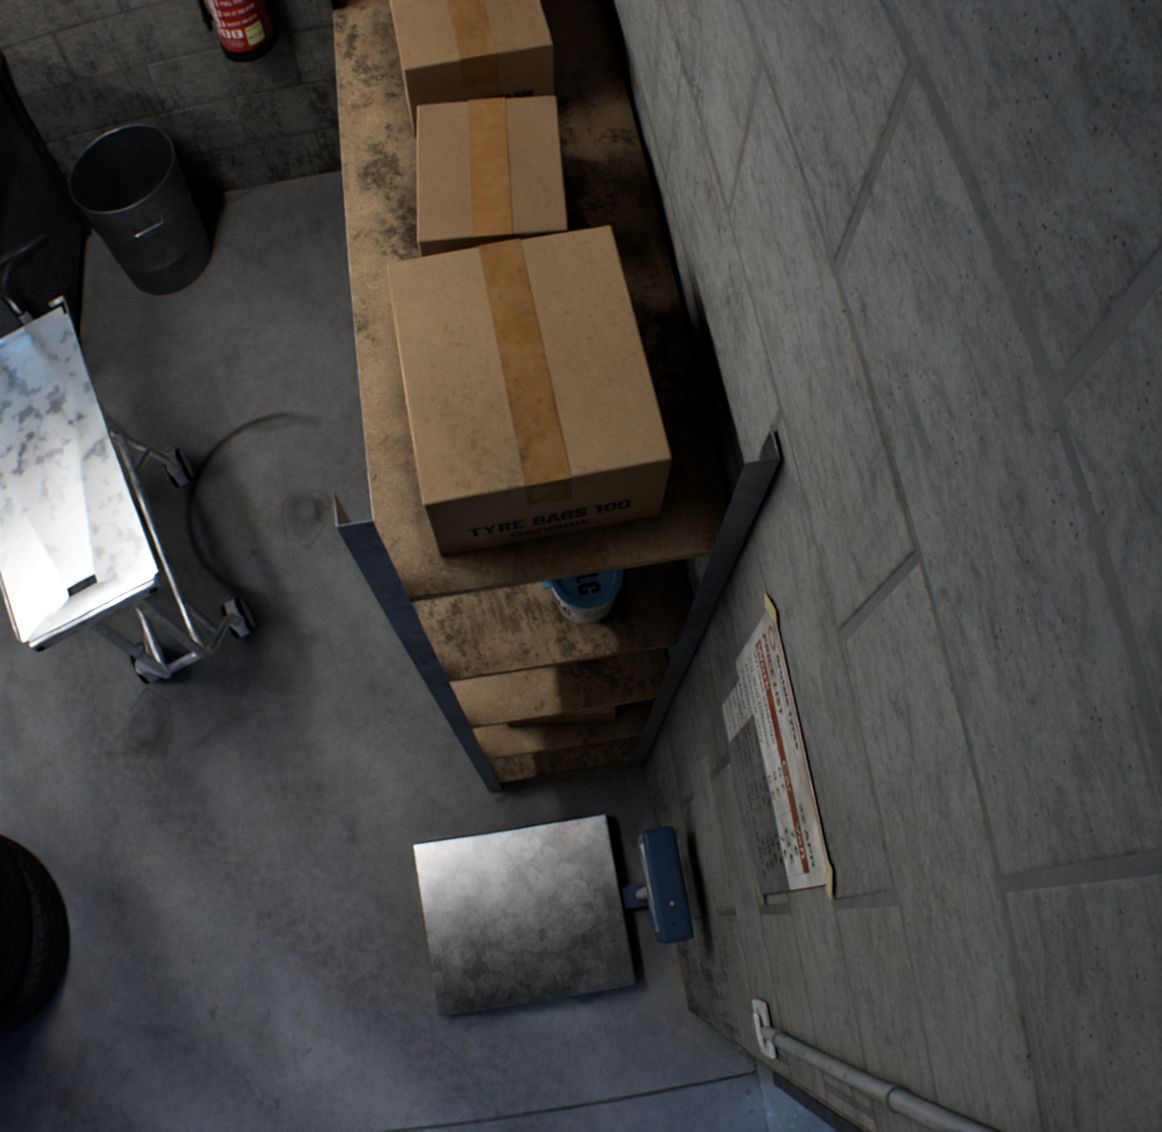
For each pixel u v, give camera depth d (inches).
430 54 51.27
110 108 117.05
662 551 48.77
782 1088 98.53
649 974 107.25
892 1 22.78
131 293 132.05
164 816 111.12
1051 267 18.63
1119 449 17.42
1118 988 19.43
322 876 109.67
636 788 113.43
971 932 27.30
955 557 25.51
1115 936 19.48
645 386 44.37
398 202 54.71
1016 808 23.82
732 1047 104.93
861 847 36.99
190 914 107.86
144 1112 100.72
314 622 118.49
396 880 109.78
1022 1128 24.61
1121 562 17.93
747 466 39.68
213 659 116.86
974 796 26.21
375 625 118.54
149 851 109.84
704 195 45.13
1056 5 16.16
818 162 30.14
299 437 125.67
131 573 82.50
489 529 46.36
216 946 106.90
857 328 29.65
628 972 104.34
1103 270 16.91
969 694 25.82
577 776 113.72
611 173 55.53
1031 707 22.45
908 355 26.33
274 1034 104.18
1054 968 22.38
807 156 30.99
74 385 87.86
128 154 121.55
